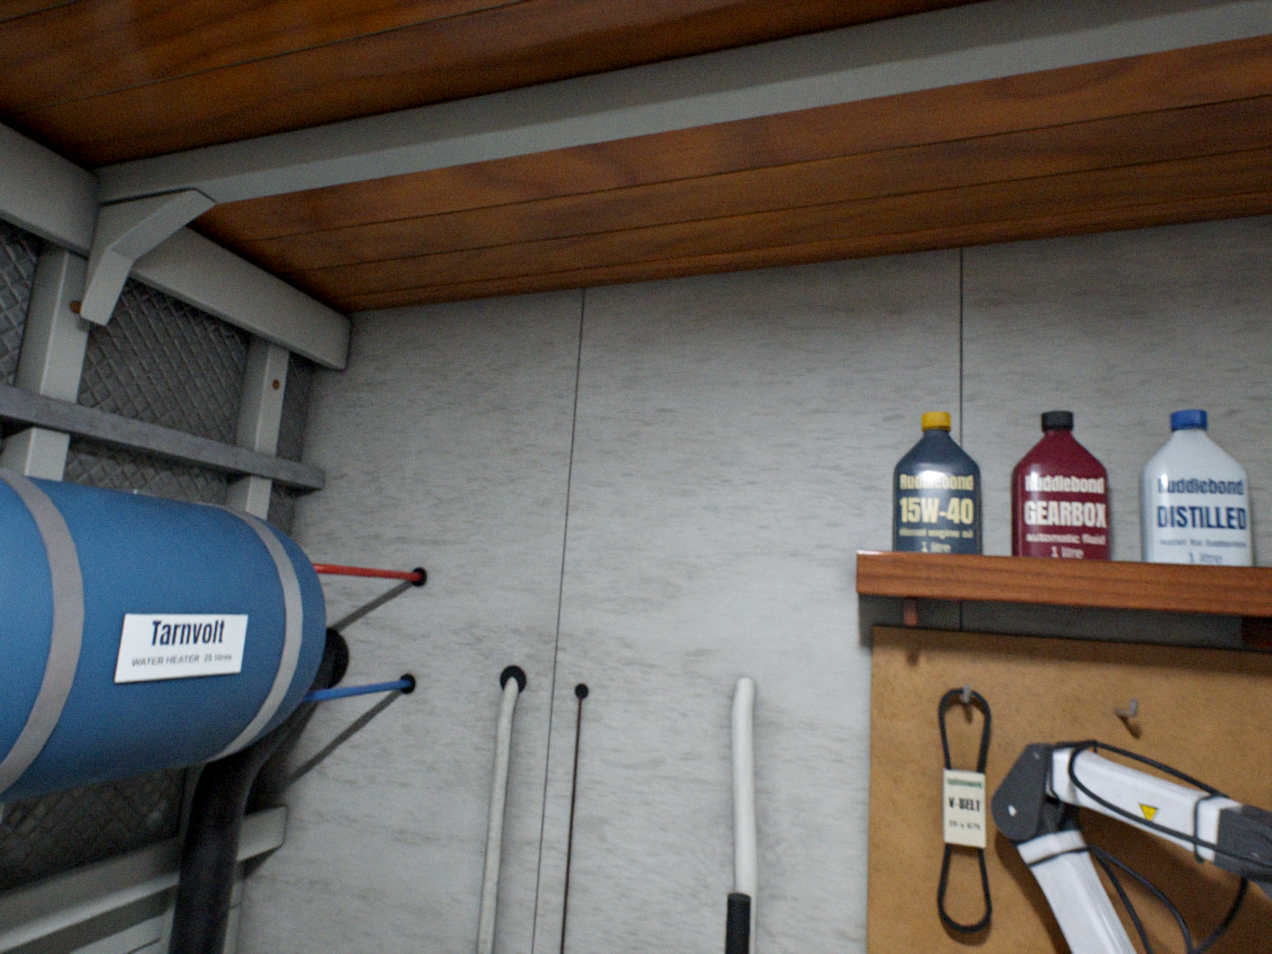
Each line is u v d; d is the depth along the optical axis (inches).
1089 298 46.27
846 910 44.55
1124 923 40.31
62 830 42.93
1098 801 32.76
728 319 52.41
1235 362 43.58
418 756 53.51
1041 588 37.76
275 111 36.57
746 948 41.19
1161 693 41.50
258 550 38.08
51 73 34.17
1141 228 46.09
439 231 47.89
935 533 42.01
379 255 51.27
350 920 52.93
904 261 49.72
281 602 37.79
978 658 44.25
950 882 42.82
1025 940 41.40
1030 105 35.25
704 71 32.01
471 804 51.87
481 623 53.82
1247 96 34.41
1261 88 33.88
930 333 48.52
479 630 53.77
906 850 43.68
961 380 47.84
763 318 51.73
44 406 39.33
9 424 39.95
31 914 38.68
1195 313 44.55
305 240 49.35
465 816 51.85
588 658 51.27
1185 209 43.89
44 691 26.84
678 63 32.42
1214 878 39.56
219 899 45.50
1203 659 41.23
